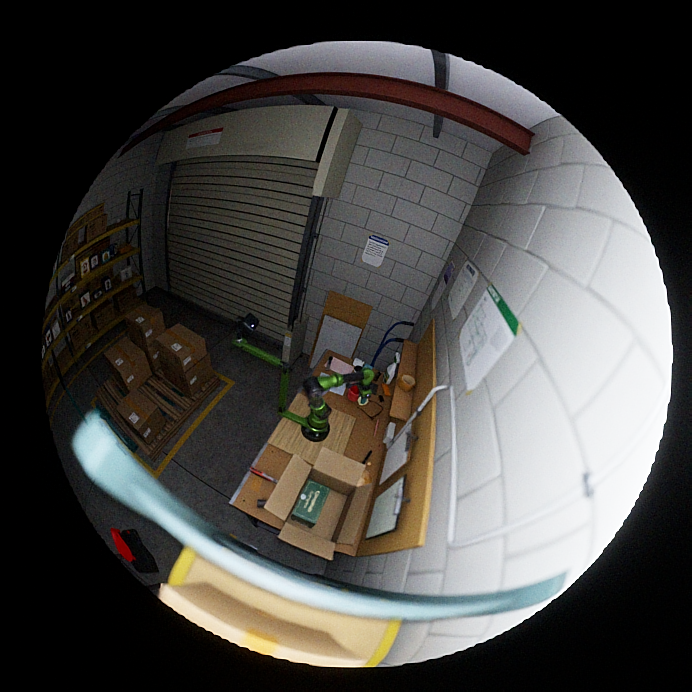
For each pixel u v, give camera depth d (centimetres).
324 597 13.3
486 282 94.1
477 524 39.6
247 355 287.2
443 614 12.4
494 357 66.3
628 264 18.9
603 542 7.3
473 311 98.0
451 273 168.3
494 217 104.9
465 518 44.8
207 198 218.2
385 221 202.2
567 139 27.8
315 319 286.3
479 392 68.4
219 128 130.7
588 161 21.9
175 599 9.4
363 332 278.8
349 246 225.3
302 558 138.8
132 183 164.8
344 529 82.6
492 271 90.5
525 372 49.1
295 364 301.5
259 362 284.8
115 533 57.6
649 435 9.5
